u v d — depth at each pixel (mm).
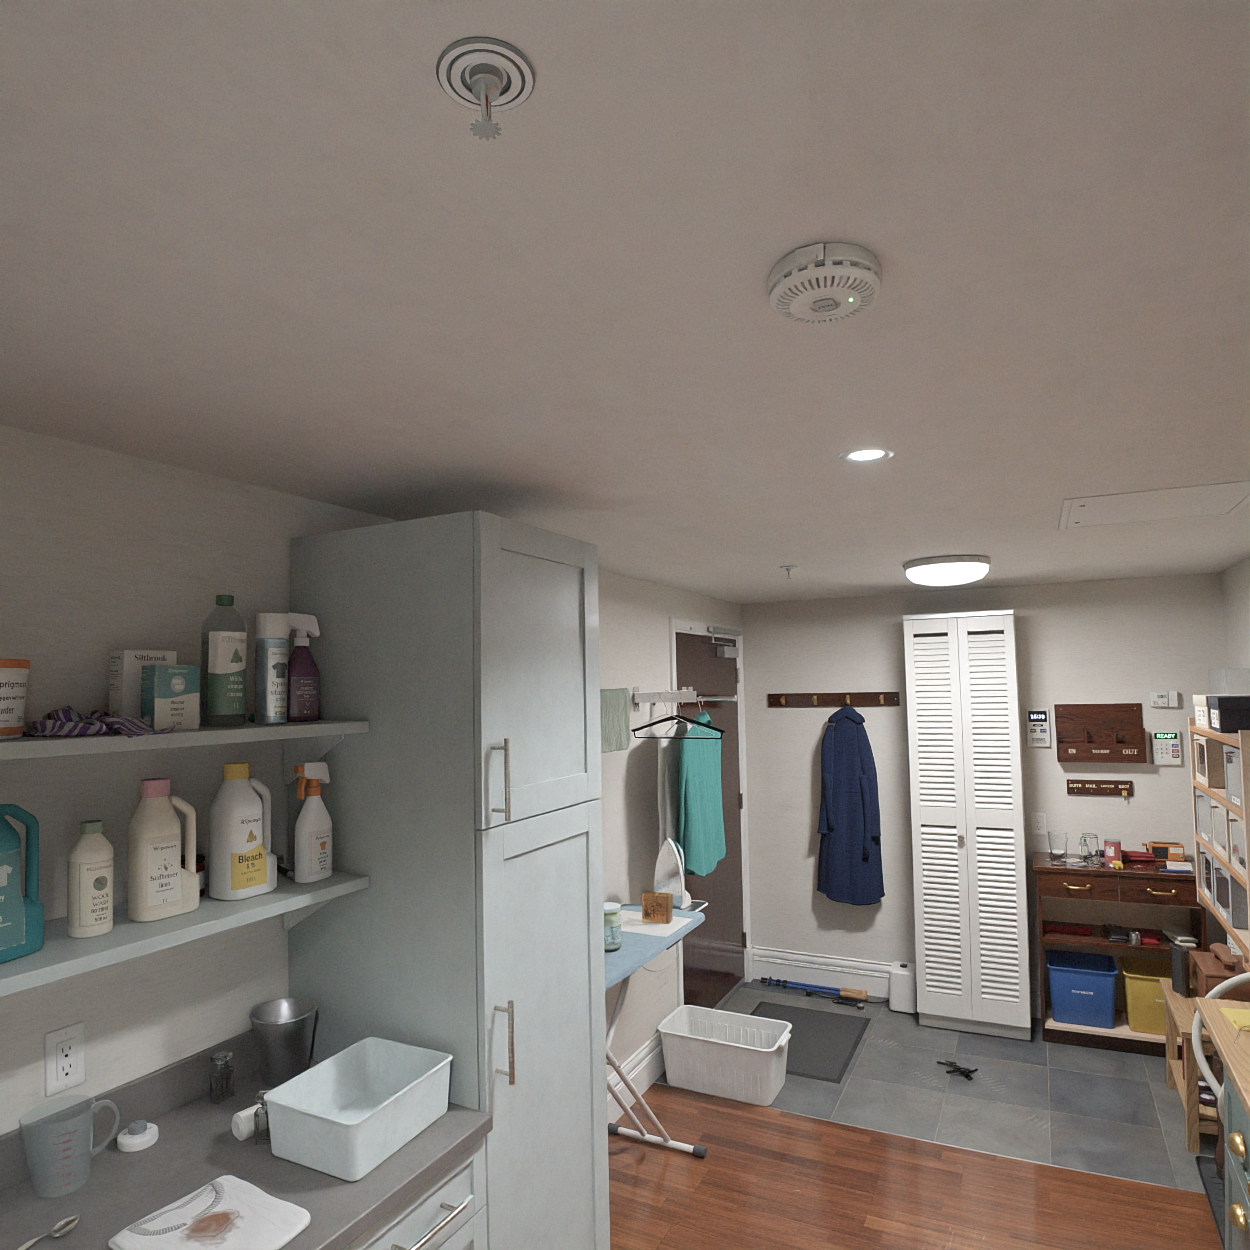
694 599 4170
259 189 732
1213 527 2544
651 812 3579
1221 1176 2536
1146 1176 2598
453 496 1968
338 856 1758
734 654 4534
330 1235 1166
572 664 1941
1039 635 4063
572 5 537
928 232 831
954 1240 2347
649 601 3678
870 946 4354
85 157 671
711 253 870
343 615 1794
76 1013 1395
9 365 1099
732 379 1242
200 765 1654
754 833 4703
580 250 859
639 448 1600
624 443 1565
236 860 1508
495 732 1638
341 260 864
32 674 1370
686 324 1046
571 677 1934
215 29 543
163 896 1378
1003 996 3713
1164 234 828
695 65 595
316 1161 1329
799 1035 3836
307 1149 1338
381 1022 1673
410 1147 1408
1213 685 3544
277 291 927
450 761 1626
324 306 969
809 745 4585
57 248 811
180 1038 1569
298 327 1024
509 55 575
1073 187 748
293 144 671
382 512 2127
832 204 780
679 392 1294
